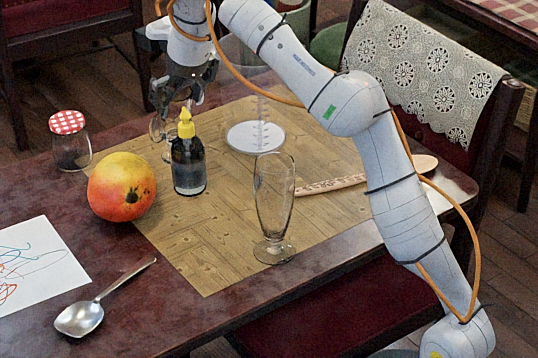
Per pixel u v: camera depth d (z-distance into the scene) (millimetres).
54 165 1840
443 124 1874
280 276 1586
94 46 3516
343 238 1665
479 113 1804
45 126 3119
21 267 1601
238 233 1674
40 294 1549
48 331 1482
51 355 1441
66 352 1446
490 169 1841
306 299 1876
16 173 1818
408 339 2351
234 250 1638
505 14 2512
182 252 1633
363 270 1946
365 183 1792
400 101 1972
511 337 2355
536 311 2428
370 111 1442
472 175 1871
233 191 1772
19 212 1722
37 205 1739
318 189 1758
